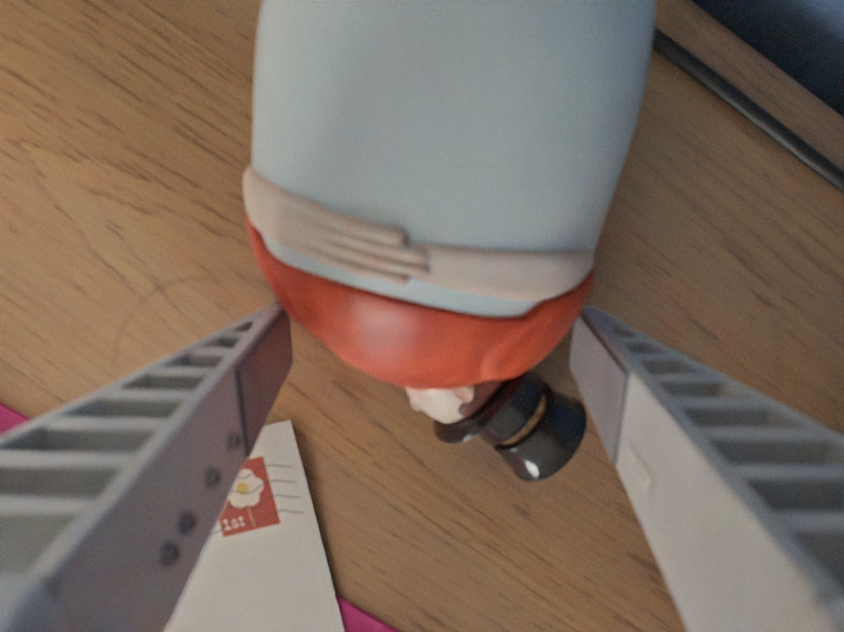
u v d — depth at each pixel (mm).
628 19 98
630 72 103
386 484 187
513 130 95
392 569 189
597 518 189
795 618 59
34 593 57
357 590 189
